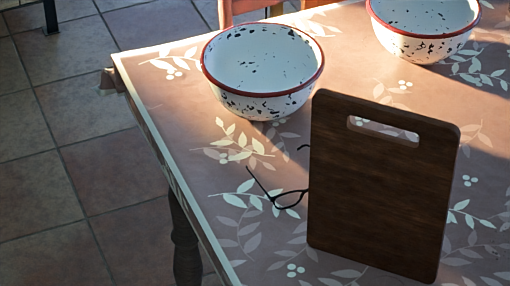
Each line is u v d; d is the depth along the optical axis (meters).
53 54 3.477
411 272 1.693
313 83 1.957
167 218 2.883
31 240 2.820
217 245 1.756
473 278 1.704
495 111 2.037
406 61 2.163
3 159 3.074
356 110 1.535
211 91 2.089
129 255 2.777
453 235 1.780
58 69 3.412
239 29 2.060
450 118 2.021
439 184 1.553
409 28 2.233
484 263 1.729
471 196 1.853
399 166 1.566
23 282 2.703
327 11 2.294
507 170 1.905
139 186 2.983
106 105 3.266
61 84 3.351
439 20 2.224
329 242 1.733
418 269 1.682
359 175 1.612
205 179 1.884
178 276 2.477
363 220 1.668
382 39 2.111
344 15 2.286
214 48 2.033
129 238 2.825
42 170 3.036
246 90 2.084
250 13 3.655
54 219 2.881
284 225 1.801
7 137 3.151
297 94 1.927
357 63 2.158
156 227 2.857
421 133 1.509
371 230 1.674
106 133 3.162
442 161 1.524
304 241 1.772
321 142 1.604
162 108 2.040
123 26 3.599
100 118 3.217
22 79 3.373
